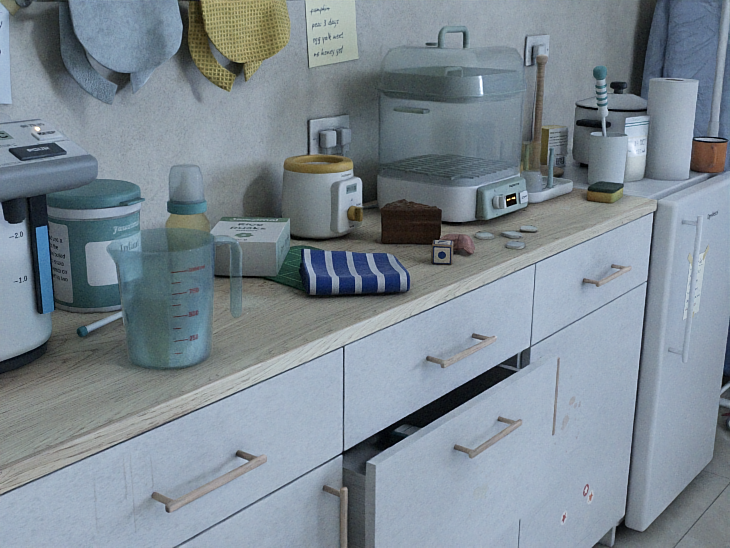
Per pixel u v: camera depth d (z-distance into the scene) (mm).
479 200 1846
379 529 1358
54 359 1179
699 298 2345
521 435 1667
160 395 1079
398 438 1874
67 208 1304
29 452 945
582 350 1947
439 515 1488
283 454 1246
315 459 1303
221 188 1732
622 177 2244
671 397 2316
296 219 1727
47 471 951
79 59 1408
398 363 1421
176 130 1625
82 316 1332
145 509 1071
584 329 1936
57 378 1123
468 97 1783
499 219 1916
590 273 1910
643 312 2180
